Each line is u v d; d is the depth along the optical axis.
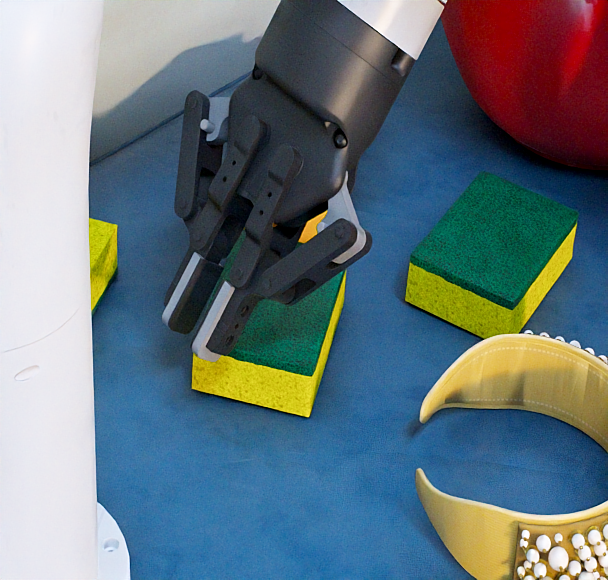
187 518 0.830
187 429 0.880
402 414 0.898
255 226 0.828
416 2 0.804
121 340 0.934
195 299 0.862
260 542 0.821
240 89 0.853
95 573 0.773
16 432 0.684
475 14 1.027
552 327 0.964
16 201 0.628
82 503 0.735
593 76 1.002
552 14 0.982
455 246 0.961
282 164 0.822
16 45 0.592
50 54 0.601
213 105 0.868
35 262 0.650
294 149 0.823
